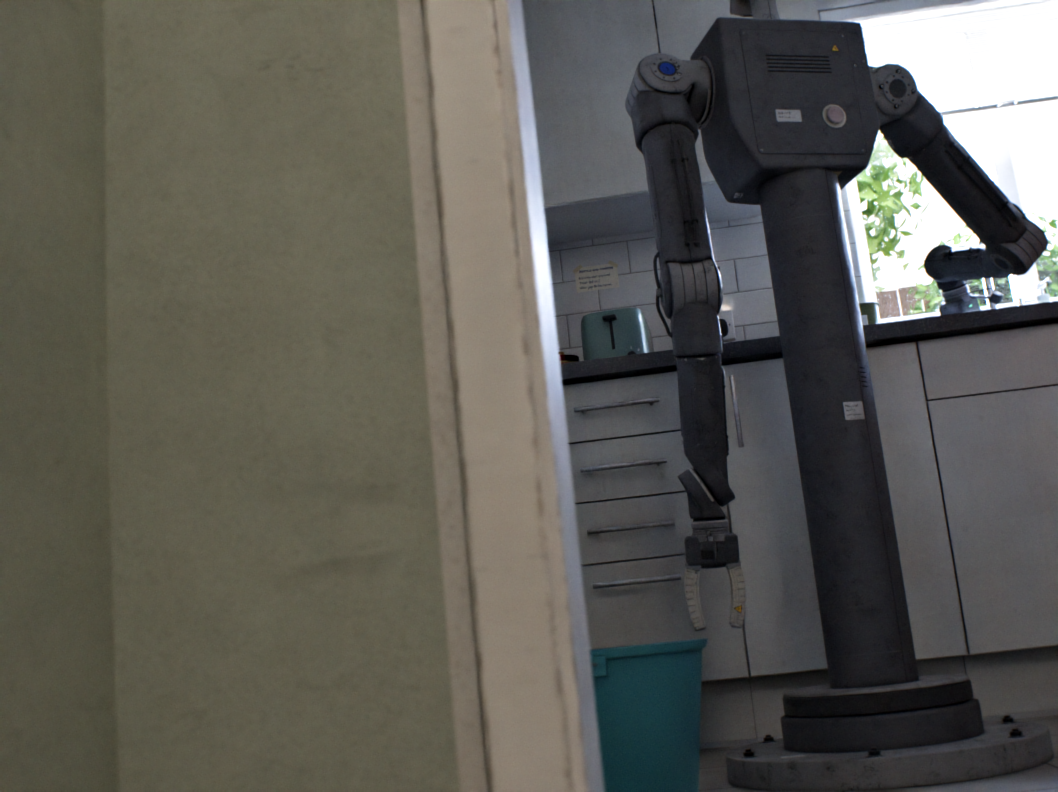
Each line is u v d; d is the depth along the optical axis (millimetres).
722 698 2696
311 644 747
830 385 2080
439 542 749
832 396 2075
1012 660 2620
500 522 730
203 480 781
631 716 1349
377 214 801
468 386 751
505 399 746
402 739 727
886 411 2710
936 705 1884
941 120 2349
